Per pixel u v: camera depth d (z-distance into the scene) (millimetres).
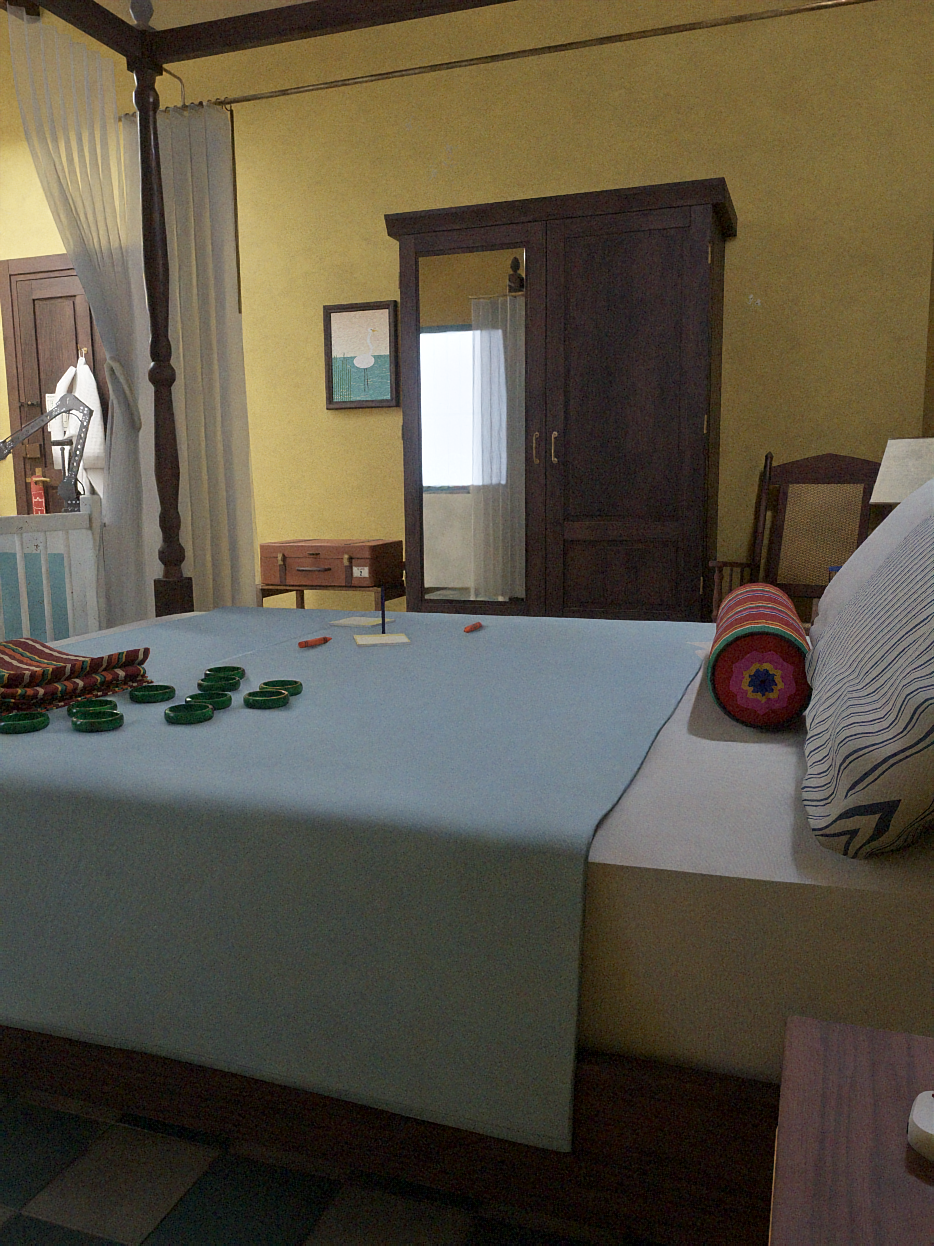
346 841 1030
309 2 2466
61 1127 1547
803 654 1349
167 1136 1524
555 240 4068
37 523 2540
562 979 951
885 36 4090
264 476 5364
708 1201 918
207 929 1085
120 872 1128
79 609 2790
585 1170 957
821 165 4238
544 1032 953
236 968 1068
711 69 4329
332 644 2145
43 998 1155
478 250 4190
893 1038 640
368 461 5145
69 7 2372
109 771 1187
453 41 4687
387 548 4733
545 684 1700
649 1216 941
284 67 4989
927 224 4137
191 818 1095
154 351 2748
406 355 4357
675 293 3943
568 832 974
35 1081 1189
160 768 1210
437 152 4789
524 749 1293
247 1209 1367
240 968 1066
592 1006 972
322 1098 1050
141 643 2197
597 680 1729
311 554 4653
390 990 1008
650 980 946
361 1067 1019
